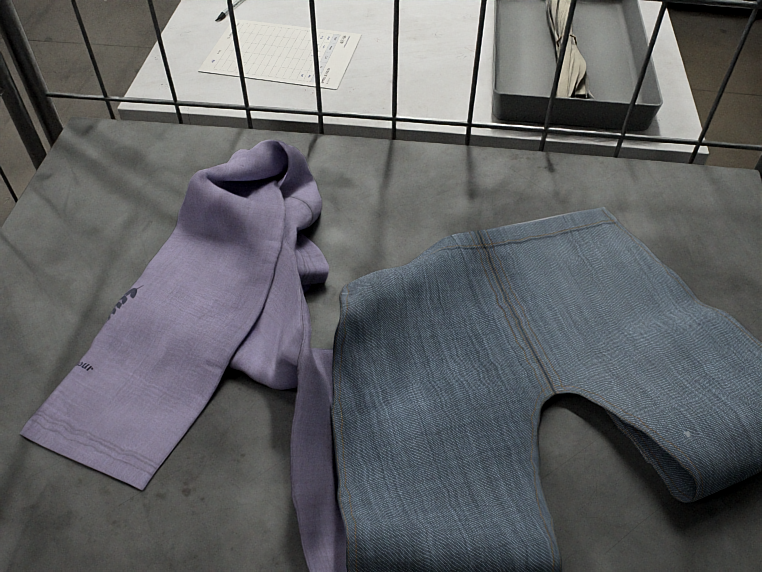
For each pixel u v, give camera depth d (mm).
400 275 570
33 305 590
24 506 478
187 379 538
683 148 919
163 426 516
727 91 2387
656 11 1143
